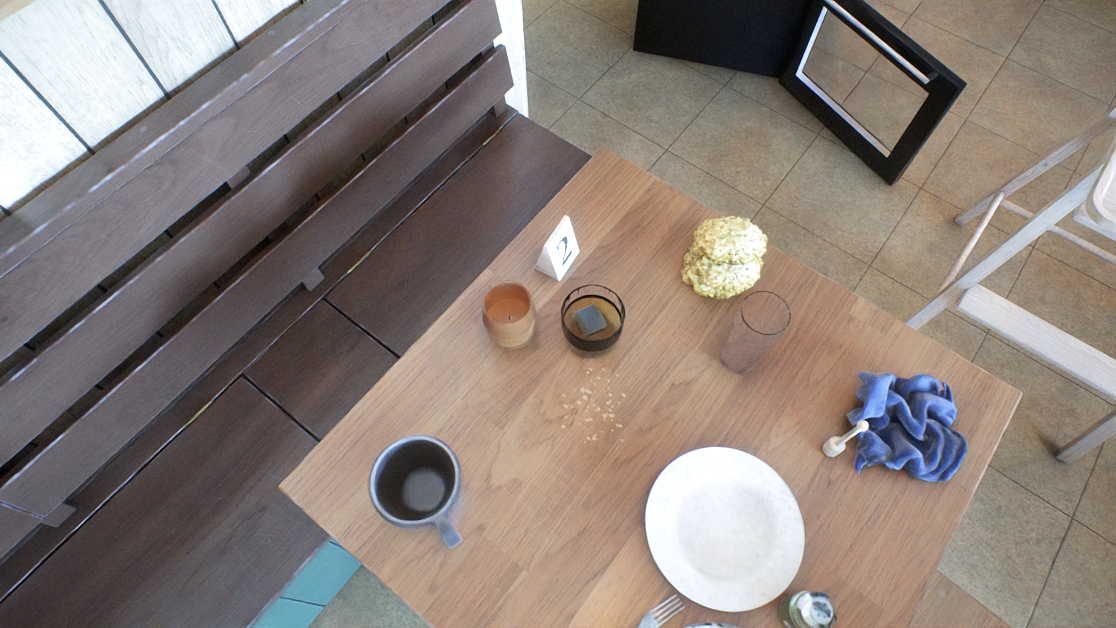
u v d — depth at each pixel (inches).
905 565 31.62
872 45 70.00
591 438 34.42
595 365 36.24
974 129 81.58
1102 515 60.94
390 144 49.68
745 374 35.99
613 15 90.74
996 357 67.99
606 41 88.50
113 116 34.71
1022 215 68.22
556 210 40.85
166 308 41.20
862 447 33.55
